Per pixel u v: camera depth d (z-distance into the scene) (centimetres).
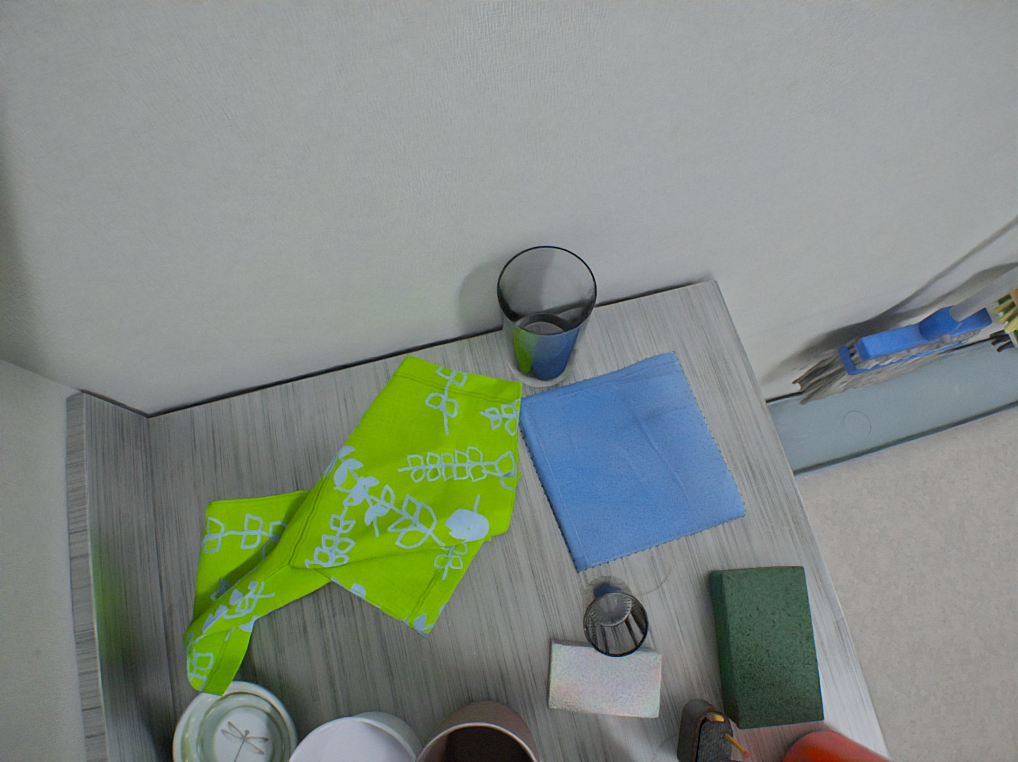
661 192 37.1
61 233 25.8
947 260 66.7
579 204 36.1
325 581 42.5
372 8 19.9
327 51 21.1
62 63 18.1
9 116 19.2
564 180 33.3
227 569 42.4
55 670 32.3
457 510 42.7
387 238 34.2
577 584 43.2
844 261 58.1
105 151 22.3
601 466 44.9
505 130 28.0
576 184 33.9
